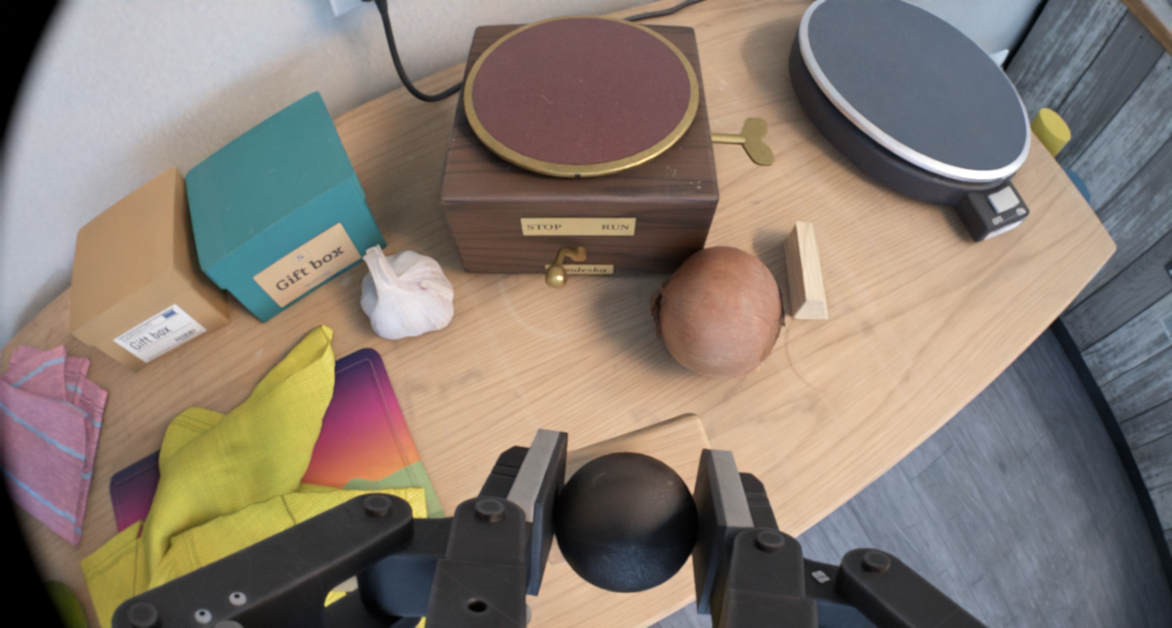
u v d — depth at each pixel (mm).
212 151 401
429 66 477
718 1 525
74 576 251
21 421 277
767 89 473
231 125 394
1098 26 814
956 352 381
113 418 313
